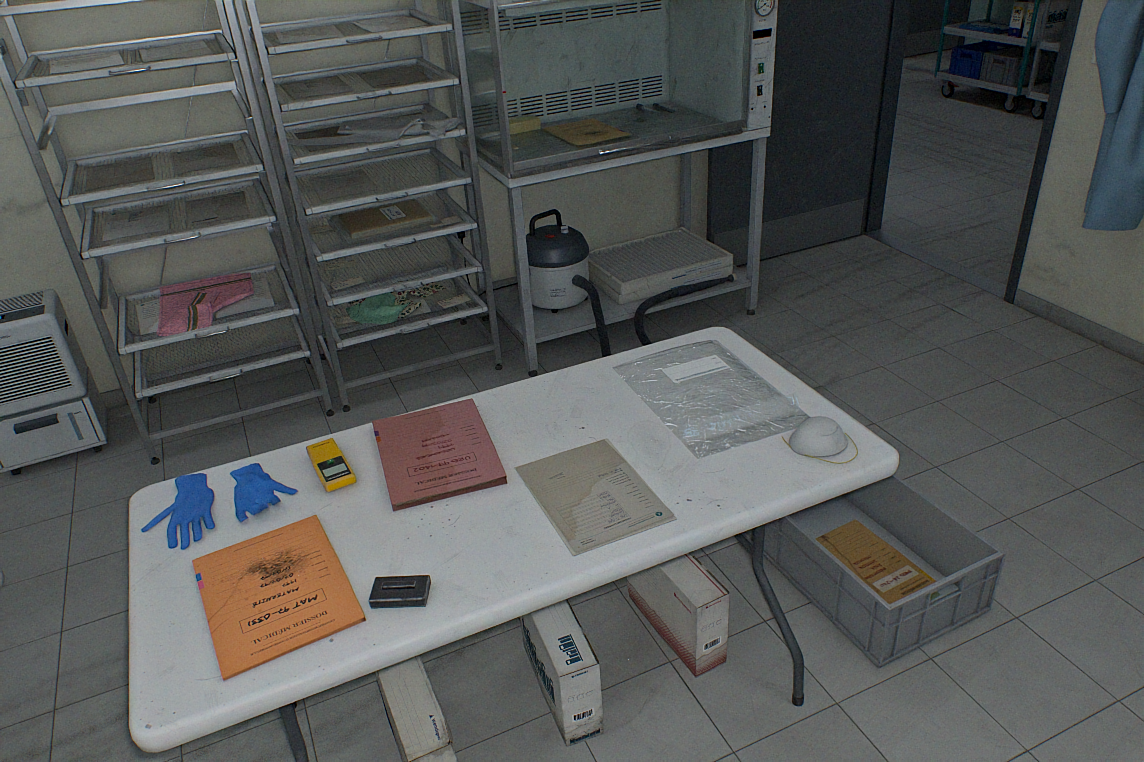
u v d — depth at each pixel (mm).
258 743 2130
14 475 3189
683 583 2158
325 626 1444
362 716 2180
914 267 4269
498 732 2116
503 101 2949
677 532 1607
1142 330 3348
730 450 1818
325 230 3363
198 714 1319
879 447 1796
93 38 2964
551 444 1876
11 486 3130
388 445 1873
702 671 2217
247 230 3445
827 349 3626
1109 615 2314
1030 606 2358
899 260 4351
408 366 3468
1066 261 3573
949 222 4740
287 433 3321
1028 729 2035
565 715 2006
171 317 3168
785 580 2497
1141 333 3355
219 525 1706
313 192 3208
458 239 3873
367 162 3497
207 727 1322
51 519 2949
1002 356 3493
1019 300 3830
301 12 3195
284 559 1594
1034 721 2052
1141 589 2386
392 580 1513
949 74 6870
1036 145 5809
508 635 2381
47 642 2461
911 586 2376
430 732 1831
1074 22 3260
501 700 2196
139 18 2993
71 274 3273
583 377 2112
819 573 2340
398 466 1804
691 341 2235
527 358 3535
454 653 2338
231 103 3235
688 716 2122
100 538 2846
